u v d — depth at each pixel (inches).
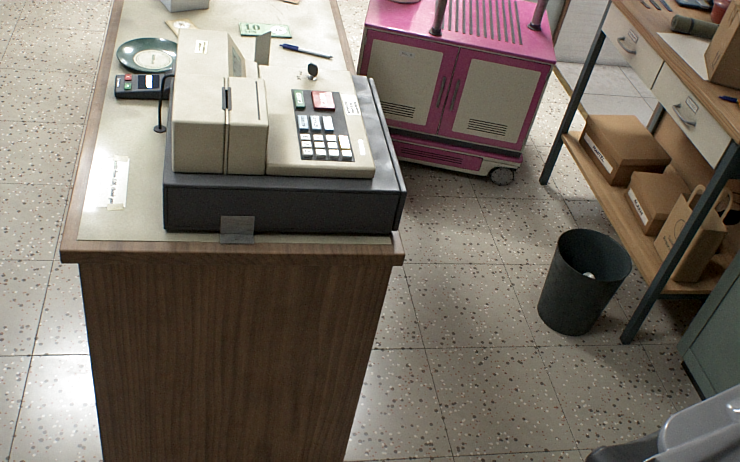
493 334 100.76
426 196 121.35
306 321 59.93
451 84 114.79
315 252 54.05
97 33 142.70
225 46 57.49
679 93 91.73
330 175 53.26
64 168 111.67
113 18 74.74
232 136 49.75
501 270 110.80
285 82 60.29
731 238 106.69
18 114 119.69
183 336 58.81
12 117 118.85
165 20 76.09
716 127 85.01
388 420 87.57
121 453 68.01
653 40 95.91
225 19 78.40
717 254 104.61
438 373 94.12
